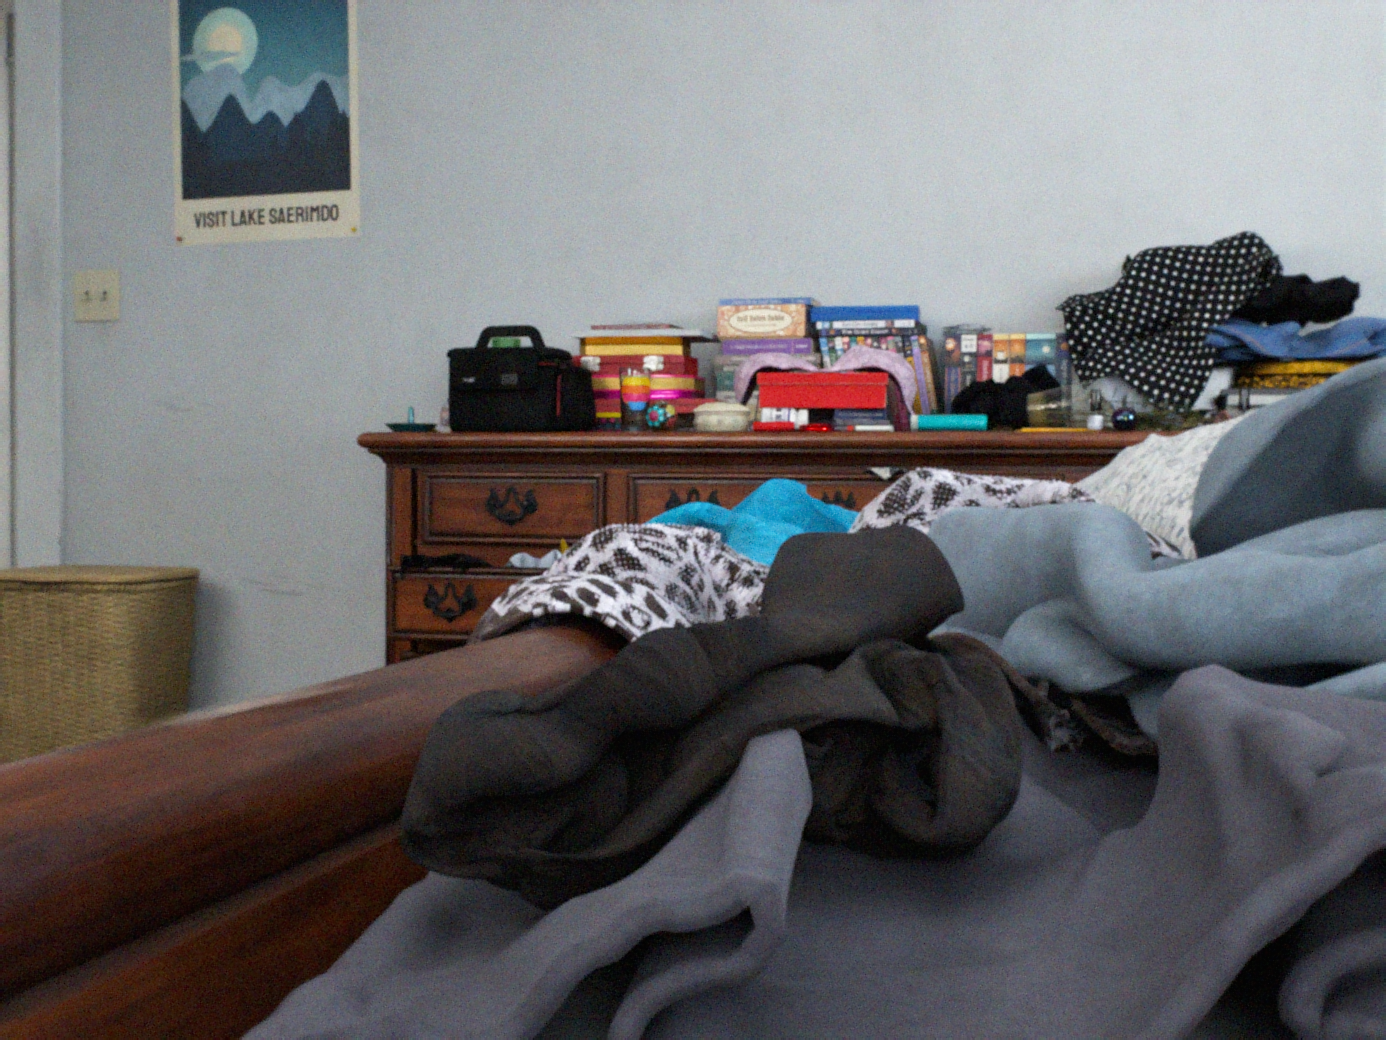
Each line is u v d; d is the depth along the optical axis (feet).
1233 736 1.957
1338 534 2.908
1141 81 10.372
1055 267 10.532
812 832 2.197
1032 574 3.108
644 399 9.873
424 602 9.657
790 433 9.412
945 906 2.109
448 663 3.113
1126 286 9.829
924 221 10.735
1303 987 1.559
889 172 10.785
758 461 9.531
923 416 9.421
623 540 4.423
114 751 2.104
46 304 12.323
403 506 10.111
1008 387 9.770
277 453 11.951
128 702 11.078
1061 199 10.513
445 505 10.004
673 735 2.204
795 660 2.171
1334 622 2.559
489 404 9.956
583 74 11.297
